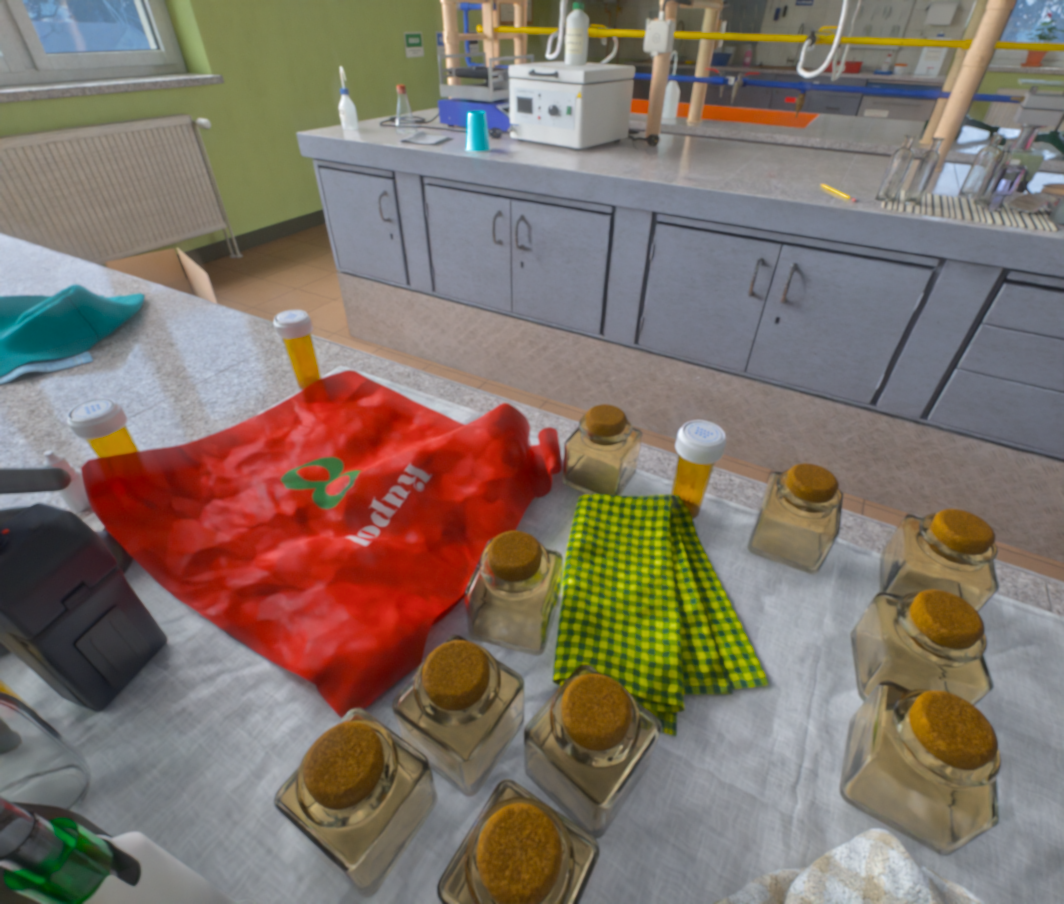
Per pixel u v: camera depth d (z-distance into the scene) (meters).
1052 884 0.300
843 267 1.479
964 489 1.642
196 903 0.222
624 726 0.283
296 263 3.437
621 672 0.376
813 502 0.432
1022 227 1.268
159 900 0.198
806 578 0.460
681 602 0.431
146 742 0.350
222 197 3.383
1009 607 0.441
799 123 2.483
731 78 2.104
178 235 3.115
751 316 1.672
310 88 3.661
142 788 0.329
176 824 0.315
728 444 1.961
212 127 3.204
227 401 0.657
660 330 1.847
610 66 1.909
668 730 0.359
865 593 0.449
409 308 2.376
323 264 3.430
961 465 1.609
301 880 0.295
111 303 0.786
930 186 1.575
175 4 2.965
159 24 2.984
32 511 0.318
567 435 0.613
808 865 0.304
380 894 0.291
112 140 2.707
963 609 0.341
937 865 0.305
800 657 0.403
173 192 3.027
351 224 2.273
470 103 2.156
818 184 1.572
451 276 2.163
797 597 0.445
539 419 0.637
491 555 0.370
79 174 2.635
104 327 0.769
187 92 3.034
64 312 0.741
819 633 0.417
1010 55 4.987
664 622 0.413
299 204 3.867
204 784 0.332
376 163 2.013
